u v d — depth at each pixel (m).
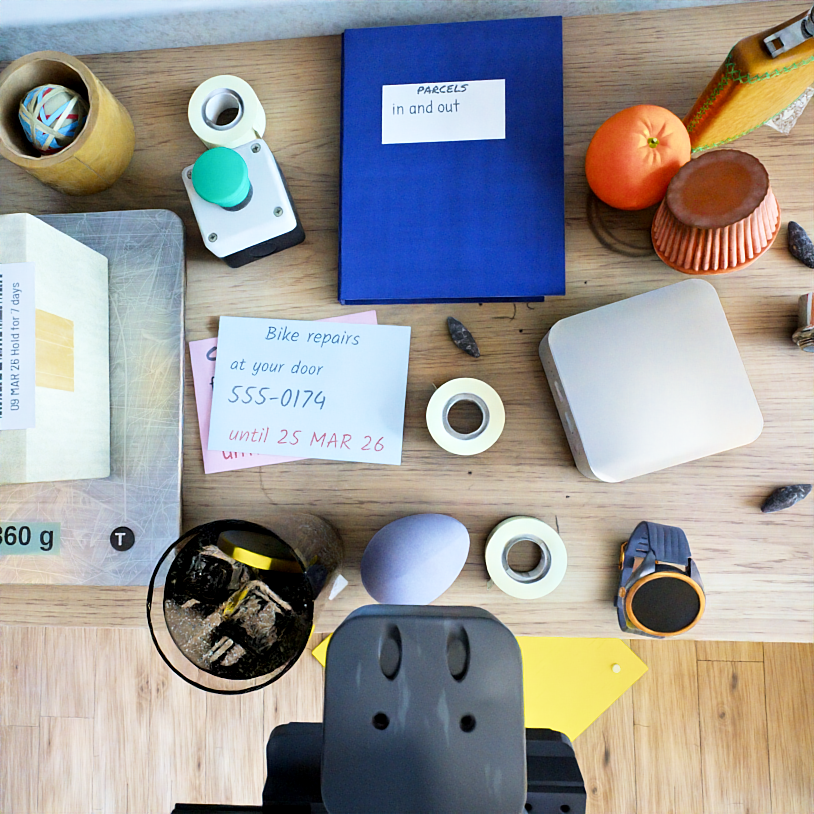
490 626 0.137
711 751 1.228
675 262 0.391
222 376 0.443
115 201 0.466
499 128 0.420
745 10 0.428
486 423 0.416
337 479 0.434
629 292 0.423
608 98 0.434
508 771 0.130
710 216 0.350
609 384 0.373
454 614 0.142
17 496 0.426
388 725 0.133
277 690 1.324
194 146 0.463
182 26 0.447
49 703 1.373
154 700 1.349
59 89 0.426
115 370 0.425
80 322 0.392
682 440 0.367
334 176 0.450
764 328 0.412
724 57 0.427
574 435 0.388
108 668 1.365
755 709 1.225
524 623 0.414
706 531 0.407
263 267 0.451
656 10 0.435
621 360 0.374
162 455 0.417
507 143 0.419
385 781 0.131
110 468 0.420
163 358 0.422
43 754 1.366
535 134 0.418
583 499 0.416
